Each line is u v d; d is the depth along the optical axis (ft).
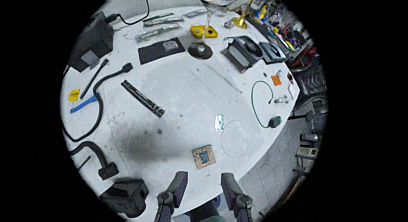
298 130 3.686
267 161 2.837
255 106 0.572
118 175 0.318
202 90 0.538
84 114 0.361
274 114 0.589
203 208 0.506
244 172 0.431
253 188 2.415
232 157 0.451
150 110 0.452
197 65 0.586
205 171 0.410
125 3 0.492
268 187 2.455
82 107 0.365
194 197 0.353
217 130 0.478
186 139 0.446
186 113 0.485
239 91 0.582
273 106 0.609
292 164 2.946
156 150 0.406
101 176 0.262
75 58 0.298
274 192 2.368
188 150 0.432
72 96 0.354
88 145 0.289
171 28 0.660
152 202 0.305
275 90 0.670
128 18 0.688
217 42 0.702
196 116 0.488
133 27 0.637
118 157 0.352
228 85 0.580
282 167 2.828
